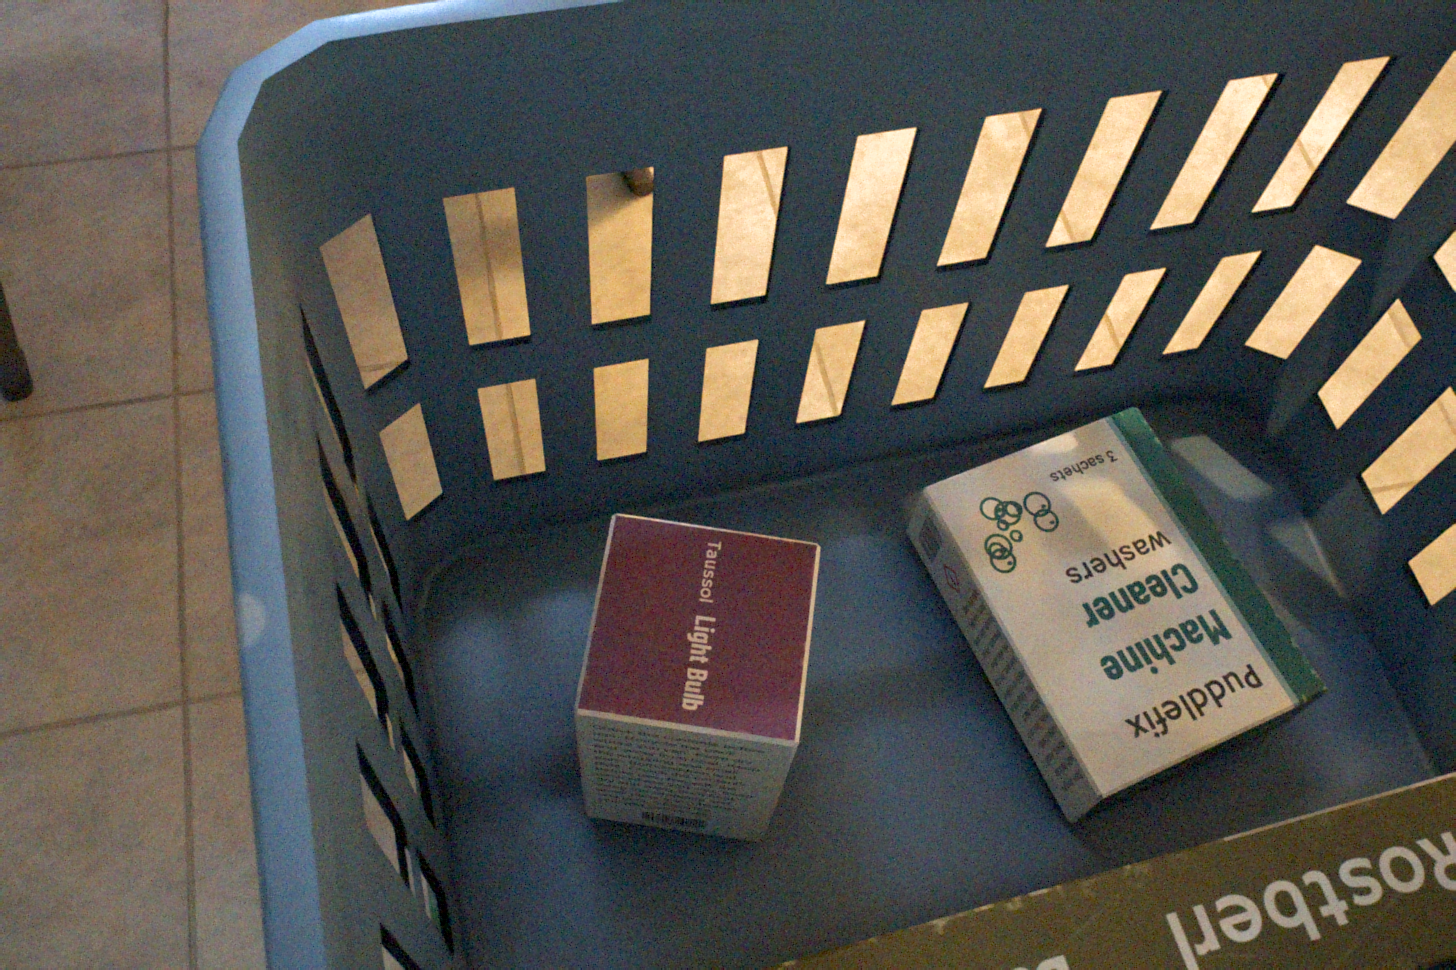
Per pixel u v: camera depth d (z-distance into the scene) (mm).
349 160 322
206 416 823
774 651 378
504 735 478
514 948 444
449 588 503
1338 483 522
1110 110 1001
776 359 455
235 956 676
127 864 694
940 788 480
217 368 252
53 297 856
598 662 373
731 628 380
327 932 207
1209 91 387
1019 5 337
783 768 385
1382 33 384
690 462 504
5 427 810
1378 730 503
